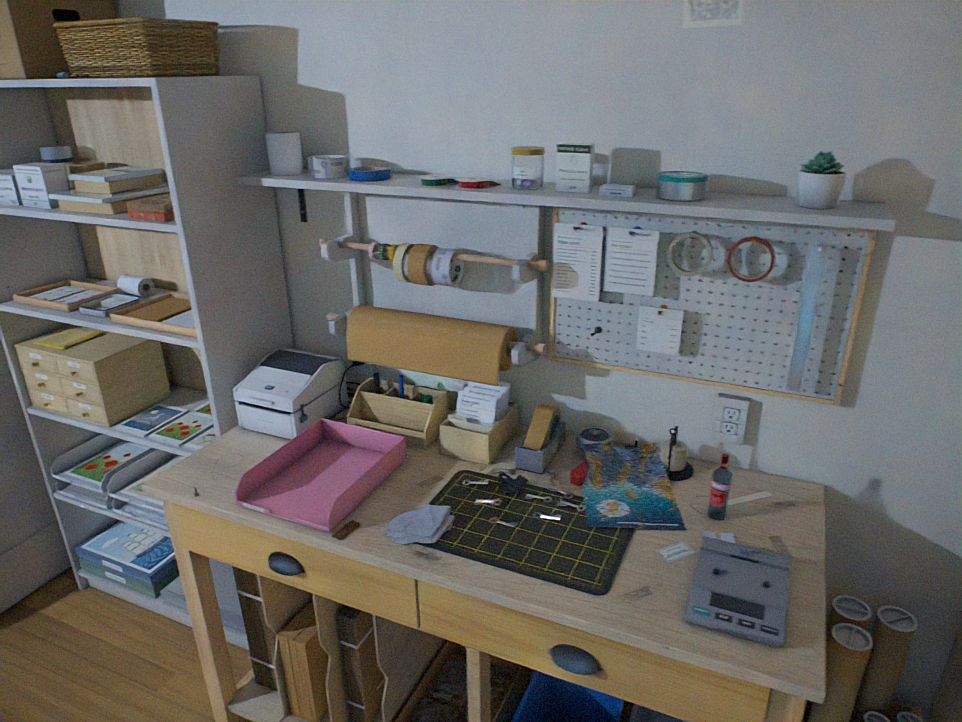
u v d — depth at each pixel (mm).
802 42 1324
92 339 2253
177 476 1678
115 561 2462
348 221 1849
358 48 1707
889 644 1562
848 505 1626
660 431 1757
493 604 1323
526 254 1711
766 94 1382
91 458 2499
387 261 1888
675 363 1649
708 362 1614
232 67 1880
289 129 1879
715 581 1284
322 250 1771
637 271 1557
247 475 1573
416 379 2019
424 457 1752
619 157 1547
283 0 1742
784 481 1635
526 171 1507
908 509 1572
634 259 1549
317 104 1814
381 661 1652
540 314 1752
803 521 1490
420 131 1722
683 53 1416
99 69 1705
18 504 2493
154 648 2341
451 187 1572
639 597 1282
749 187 1459
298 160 1783
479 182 1542
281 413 1811
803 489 1603
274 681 1979
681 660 1172
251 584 1840
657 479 1640
